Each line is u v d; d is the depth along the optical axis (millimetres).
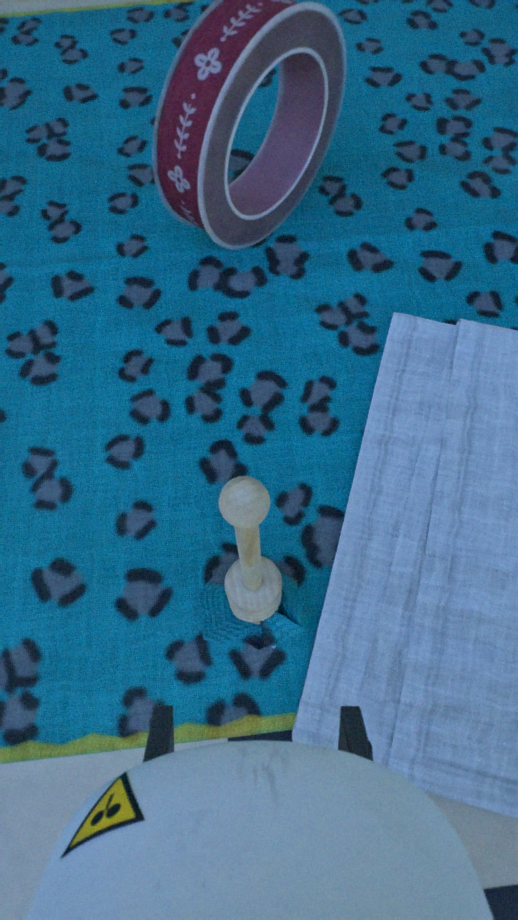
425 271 315
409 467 266
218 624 239
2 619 245
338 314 305
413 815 101
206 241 326
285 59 291
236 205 310
